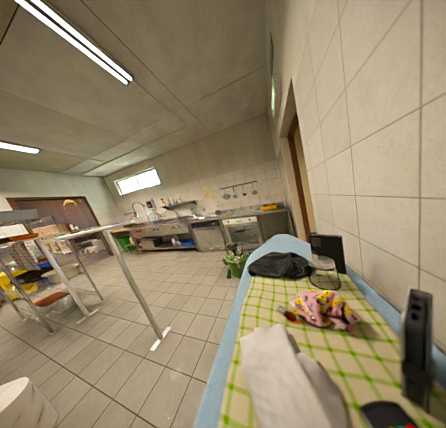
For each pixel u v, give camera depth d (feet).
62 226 17.879
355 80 1.072
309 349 0.812
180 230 9.080
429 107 0.670
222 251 8.473
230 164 8.629
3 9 2.501
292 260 1.748
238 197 9.114
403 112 0.788
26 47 3.059
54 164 8.663
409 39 0.686
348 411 0.572
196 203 10.336
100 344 3.521
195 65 4.113
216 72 4.455
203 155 9.032
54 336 4.064
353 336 0.838
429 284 0.866
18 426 1.900
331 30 1.206
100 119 5.583
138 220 13.110
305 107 2.141
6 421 1.834
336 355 0.762
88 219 15.942
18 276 5.063
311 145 2.253
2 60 3.207
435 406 0.546
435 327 0.891
